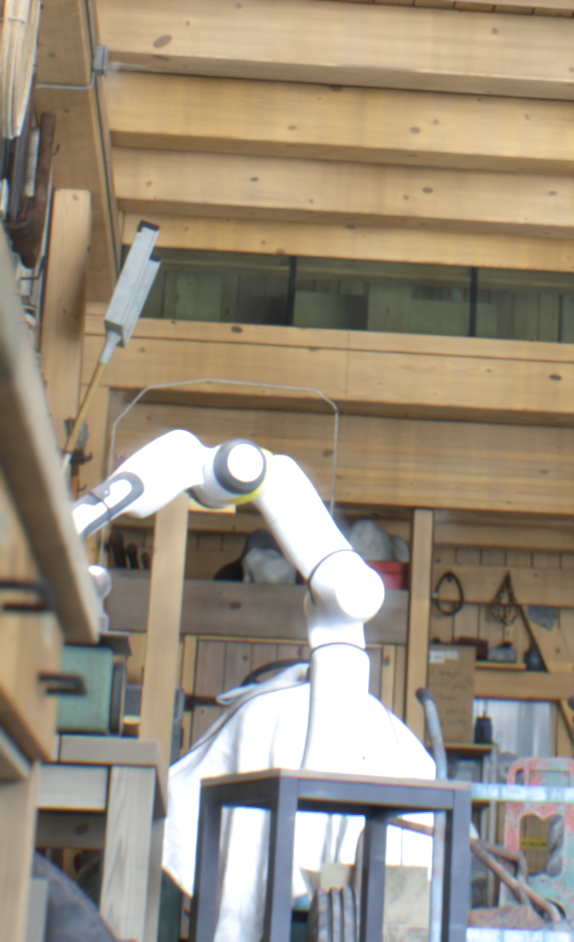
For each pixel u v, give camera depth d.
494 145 9.719
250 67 8.882
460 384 11.003
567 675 13.856
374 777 4.586
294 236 11.151
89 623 2.480
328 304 12.916
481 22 8.937
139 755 4.090
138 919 4.020
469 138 9.718
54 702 2.435
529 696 13.798
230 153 10.523
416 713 11.688
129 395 11.016
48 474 1.765
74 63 8.105
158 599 5.590
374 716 7.336
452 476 12.029
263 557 12.004
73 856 11.289
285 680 7.487
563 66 8.912
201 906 4.727
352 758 4.711
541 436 12.136
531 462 12.089
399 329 12.252
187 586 11.772
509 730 13.858
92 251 10.199
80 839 5.338
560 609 14.109
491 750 13.431
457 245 11.211
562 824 7.874
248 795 4.618
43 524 1.939
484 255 11.208
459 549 14.165
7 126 5.384
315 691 4.773
